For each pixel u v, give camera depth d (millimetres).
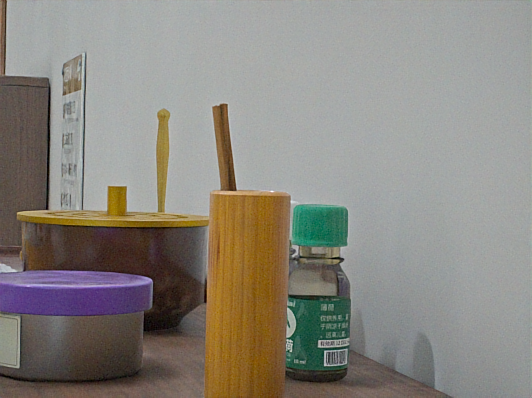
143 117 1153
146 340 593
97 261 603
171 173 1024
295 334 495
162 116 765
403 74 542
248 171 790
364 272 585
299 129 687
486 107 463
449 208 493
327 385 491
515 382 437
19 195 1924
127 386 475
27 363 478
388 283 555
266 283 422
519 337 435
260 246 420
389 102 557
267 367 424
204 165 909
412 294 528
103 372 483
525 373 430
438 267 503
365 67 588
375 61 575
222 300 422
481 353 464
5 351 483
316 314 492
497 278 452
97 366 481
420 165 522
